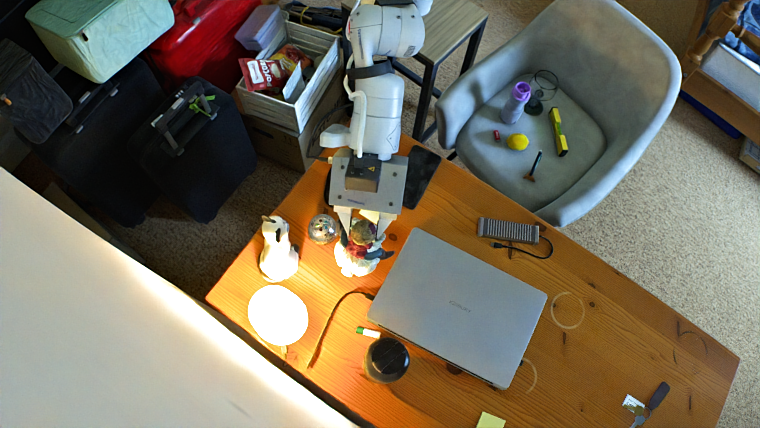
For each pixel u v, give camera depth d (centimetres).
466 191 104.6
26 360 12.6
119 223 165.9
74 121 120.1
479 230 99.5
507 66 141.0
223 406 27.8
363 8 60.0
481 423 86.4
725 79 164.8
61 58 119.9
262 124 163.7
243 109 163.9
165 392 21.5
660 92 120.0
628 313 94.5
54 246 32.5
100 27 108.1
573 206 119.8
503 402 88.4
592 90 139.4
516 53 140.9
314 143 179.1
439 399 88.8
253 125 168.1
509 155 138.2
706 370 89.3
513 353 90.1
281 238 88.3
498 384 87.9
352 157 60.7
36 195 49.3
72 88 126.8
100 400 14.5
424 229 101.4
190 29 136.8
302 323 87.4
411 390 89.4
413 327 92.1
